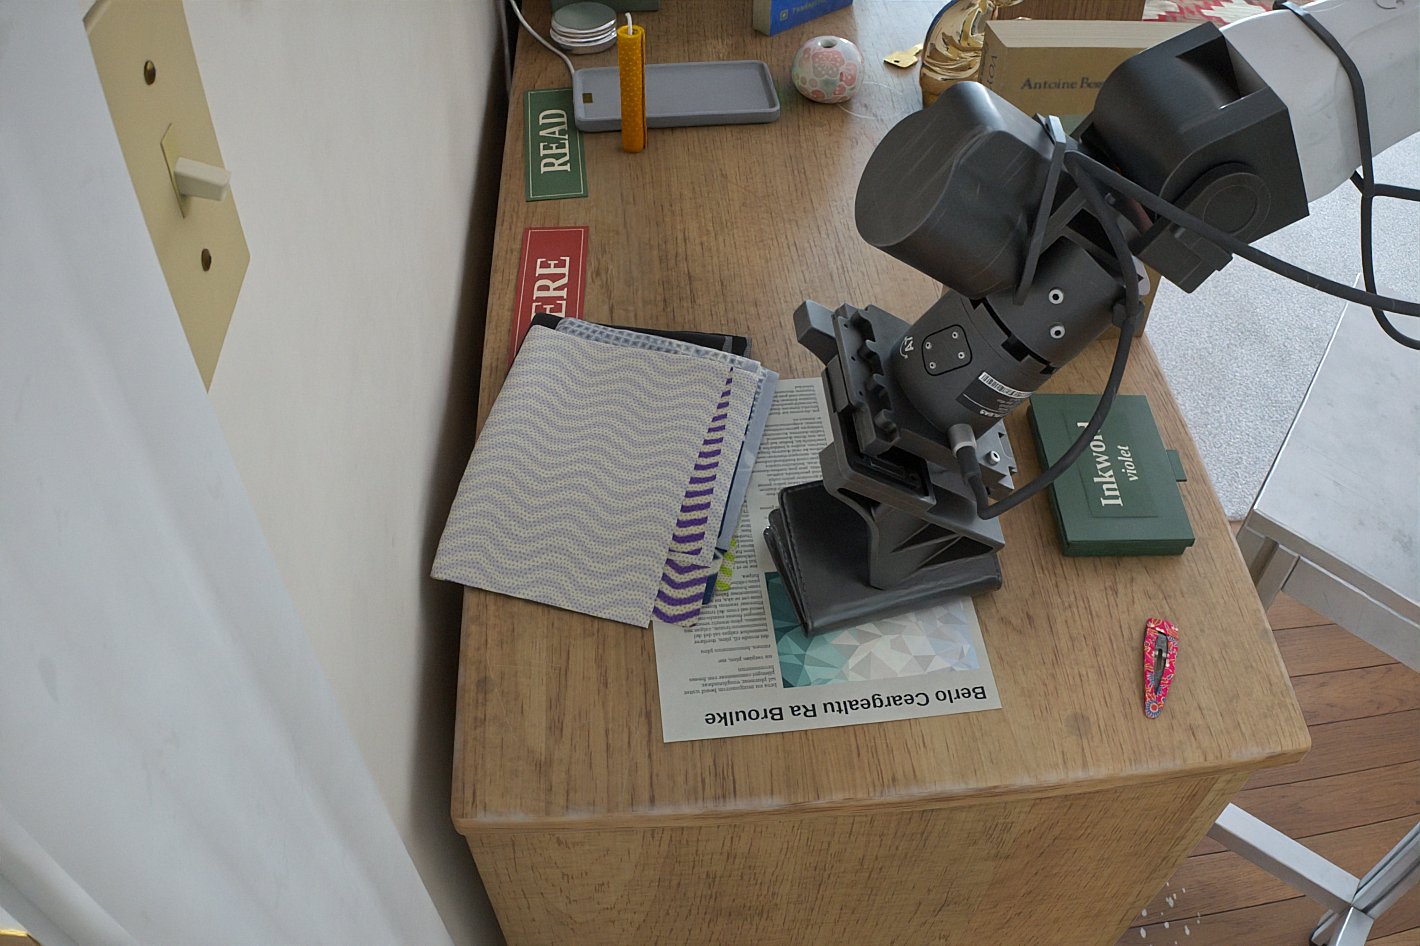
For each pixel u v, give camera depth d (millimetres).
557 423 668
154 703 234
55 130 187
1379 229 2314
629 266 793
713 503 637
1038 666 591
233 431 341
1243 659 593
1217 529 650
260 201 369
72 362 200
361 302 515
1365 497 678
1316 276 381
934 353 492
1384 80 382
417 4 653
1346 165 406
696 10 1042
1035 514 657
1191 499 665
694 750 561
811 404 709
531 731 566
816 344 545
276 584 317
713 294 775
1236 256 2214
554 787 547
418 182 659
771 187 855
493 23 1036
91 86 199
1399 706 1548
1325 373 751
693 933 697
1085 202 417
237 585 288
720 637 602
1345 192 2400
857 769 554
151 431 241
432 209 706
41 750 178
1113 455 663
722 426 670
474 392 870
